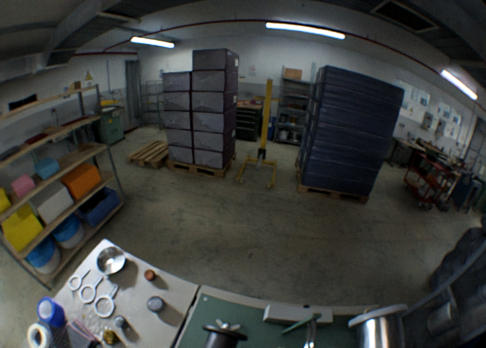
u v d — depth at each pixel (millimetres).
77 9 813
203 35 3566
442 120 2609
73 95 2716
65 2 638
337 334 356
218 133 2395
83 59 2613
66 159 1225
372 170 1949
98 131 3478
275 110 4255
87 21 894
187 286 558
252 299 528
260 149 2903
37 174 942
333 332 367
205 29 3043
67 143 2764
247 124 3965
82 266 513
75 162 1183
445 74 1281
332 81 1623
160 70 4435
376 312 256
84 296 399
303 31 2621
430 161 1919
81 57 2533
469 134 2177
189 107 2306
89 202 1688
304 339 366
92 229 1437
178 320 432
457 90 1542
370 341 209
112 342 275
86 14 850
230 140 2782
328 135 1933
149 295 496
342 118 1782
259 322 439
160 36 3124
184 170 2815
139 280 542
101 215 1577
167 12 1879
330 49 3116
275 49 3498
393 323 207
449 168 1689
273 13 1982
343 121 1794
